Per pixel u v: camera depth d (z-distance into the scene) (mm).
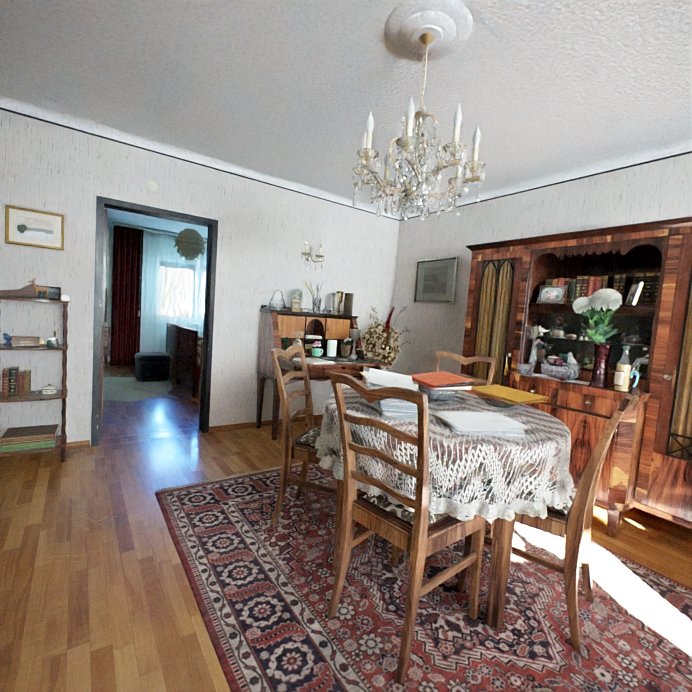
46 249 2855
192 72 2179
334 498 2544
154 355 5741
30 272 2815
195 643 1387
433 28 1678
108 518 2134
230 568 1790
